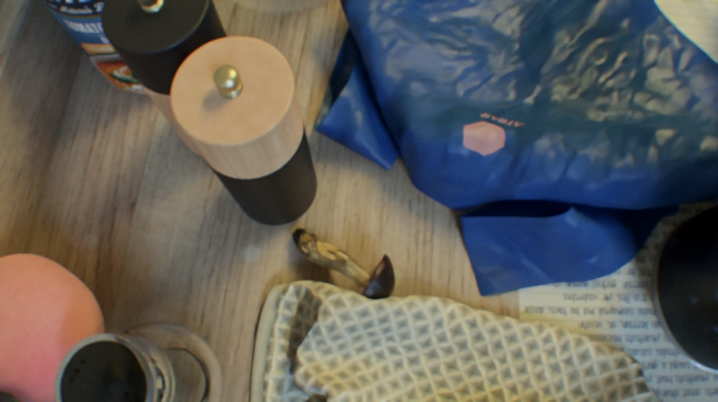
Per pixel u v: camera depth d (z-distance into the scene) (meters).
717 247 0.236
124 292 0.299
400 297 0.274
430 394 0.276
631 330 0.289
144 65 0.221
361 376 0.267
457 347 0.280
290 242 0.308
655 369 0.282
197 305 0.297
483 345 0.279
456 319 0.277
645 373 0.281
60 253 0.307
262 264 0.304
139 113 0.335
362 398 0.257
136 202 0.316
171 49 0.214
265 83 0.206
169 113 0.268
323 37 0.351
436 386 0.277
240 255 0.306
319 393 0.258
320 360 0.267
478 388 0.276
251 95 0.205
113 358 0.201
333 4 0.359
